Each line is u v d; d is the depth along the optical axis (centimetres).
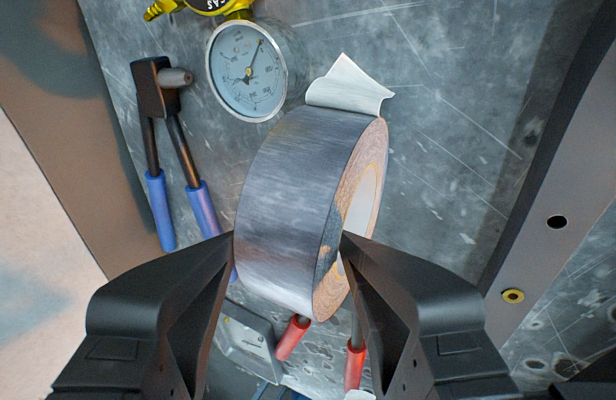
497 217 17.7
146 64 22.7
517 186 16.1
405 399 7.2
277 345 41.6
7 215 26.0
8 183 25.5
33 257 28.7
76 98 29.3
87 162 32.2
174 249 41.5
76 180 31.4
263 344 47.0
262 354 50.1
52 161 28.6
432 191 19.2
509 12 12.2
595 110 10.3
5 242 26.3
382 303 11.1
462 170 17.4
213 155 28.0
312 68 18.8
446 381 5.8
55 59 26.5
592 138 10.8
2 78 23.5
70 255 32.4
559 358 20.8
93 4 25.2
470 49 13.8
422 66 15.5
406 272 8.7
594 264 15.9
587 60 10.5
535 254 14.6
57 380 5.5
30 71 25.0
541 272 14.9
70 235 32.0
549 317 19.3
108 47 27.5
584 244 15.7
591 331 18.3
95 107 31.4
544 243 14.0
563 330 19.3
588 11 10.9
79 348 6.1
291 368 48.5
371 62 16.8
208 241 11.8
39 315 30.4
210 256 10.3
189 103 25.9
